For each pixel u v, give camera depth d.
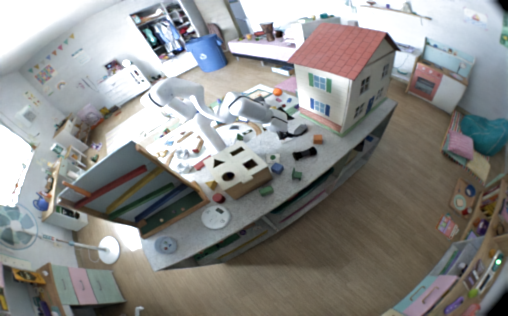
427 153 1.149
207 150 1.166
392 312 0.404
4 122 1.356
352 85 0.481
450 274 0.325
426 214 0.858
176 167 1.087
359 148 0.986
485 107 0.770
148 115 3.007
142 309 0.911
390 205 1.043
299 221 1.222
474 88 0.813
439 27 0.718
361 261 0.863
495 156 0.665
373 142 1.009
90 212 0.472
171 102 0.787
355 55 0.430
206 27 3.753
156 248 0.572
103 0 1.637
